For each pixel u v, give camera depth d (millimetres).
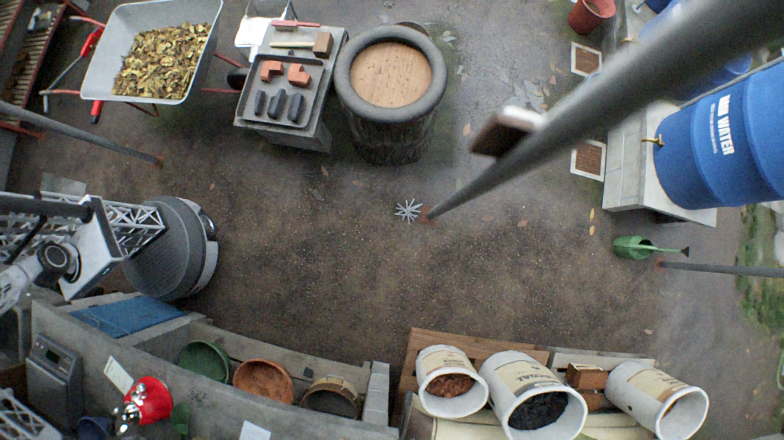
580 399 1116
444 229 1808
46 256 779
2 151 1723
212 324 1758
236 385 1443
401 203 1817
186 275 1498
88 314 1177
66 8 1831
